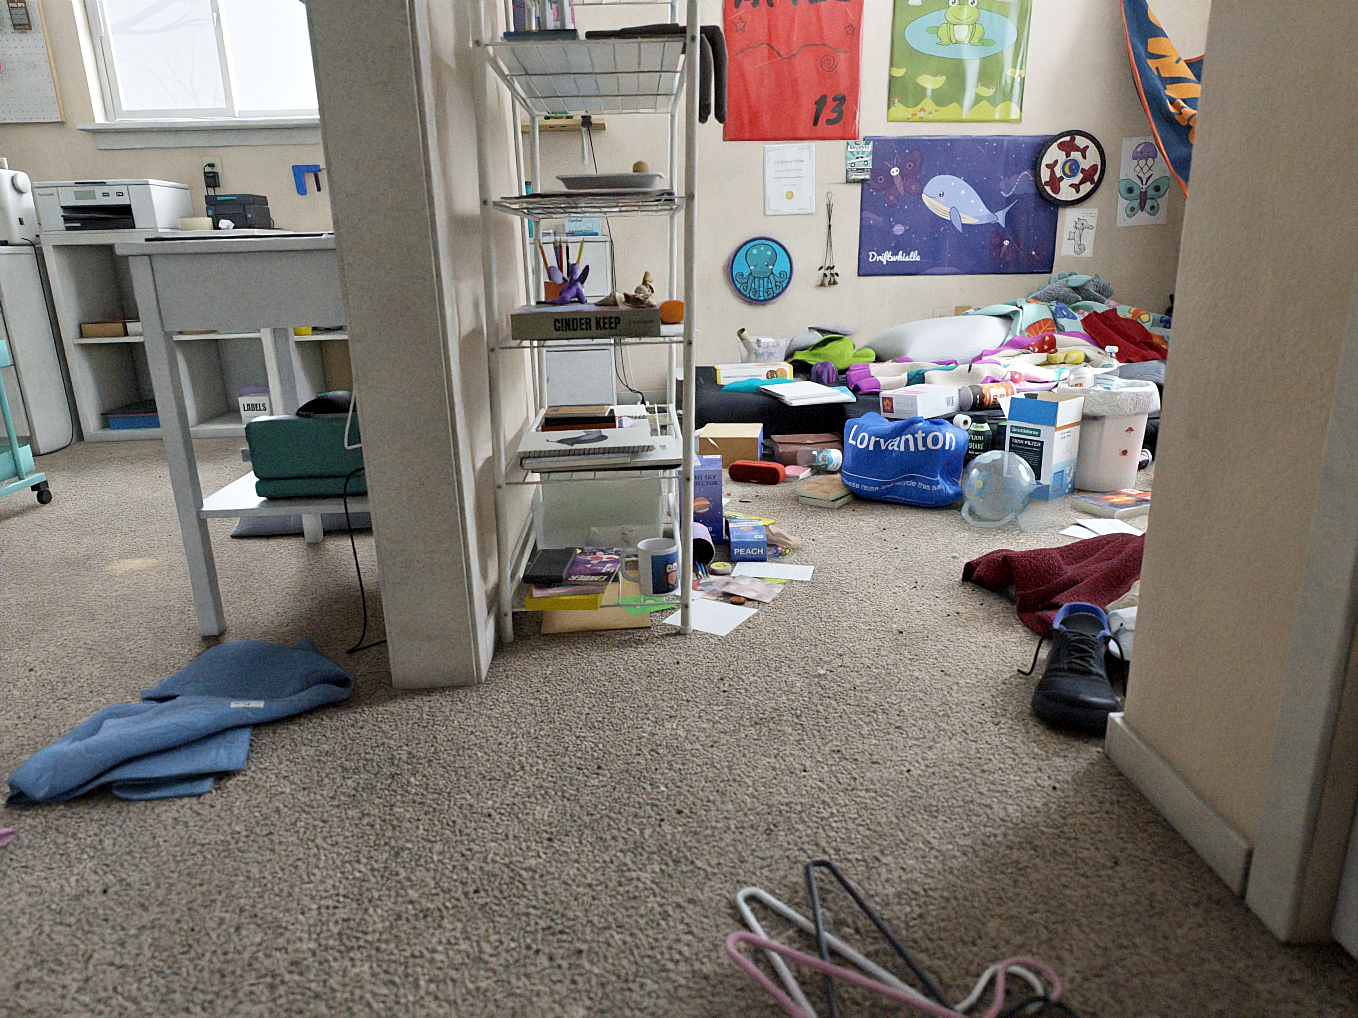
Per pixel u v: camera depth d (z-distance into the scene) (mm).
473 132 1611
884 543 2040
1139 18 3488
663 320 1657
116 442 3465
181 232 3295
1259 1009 789
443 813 1100
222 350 3796
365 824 1084
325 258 1476
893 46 3606
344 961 873
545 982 841
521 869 996
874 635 1563
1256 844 890
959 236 3829
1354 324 742
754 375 3358
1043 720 1272
